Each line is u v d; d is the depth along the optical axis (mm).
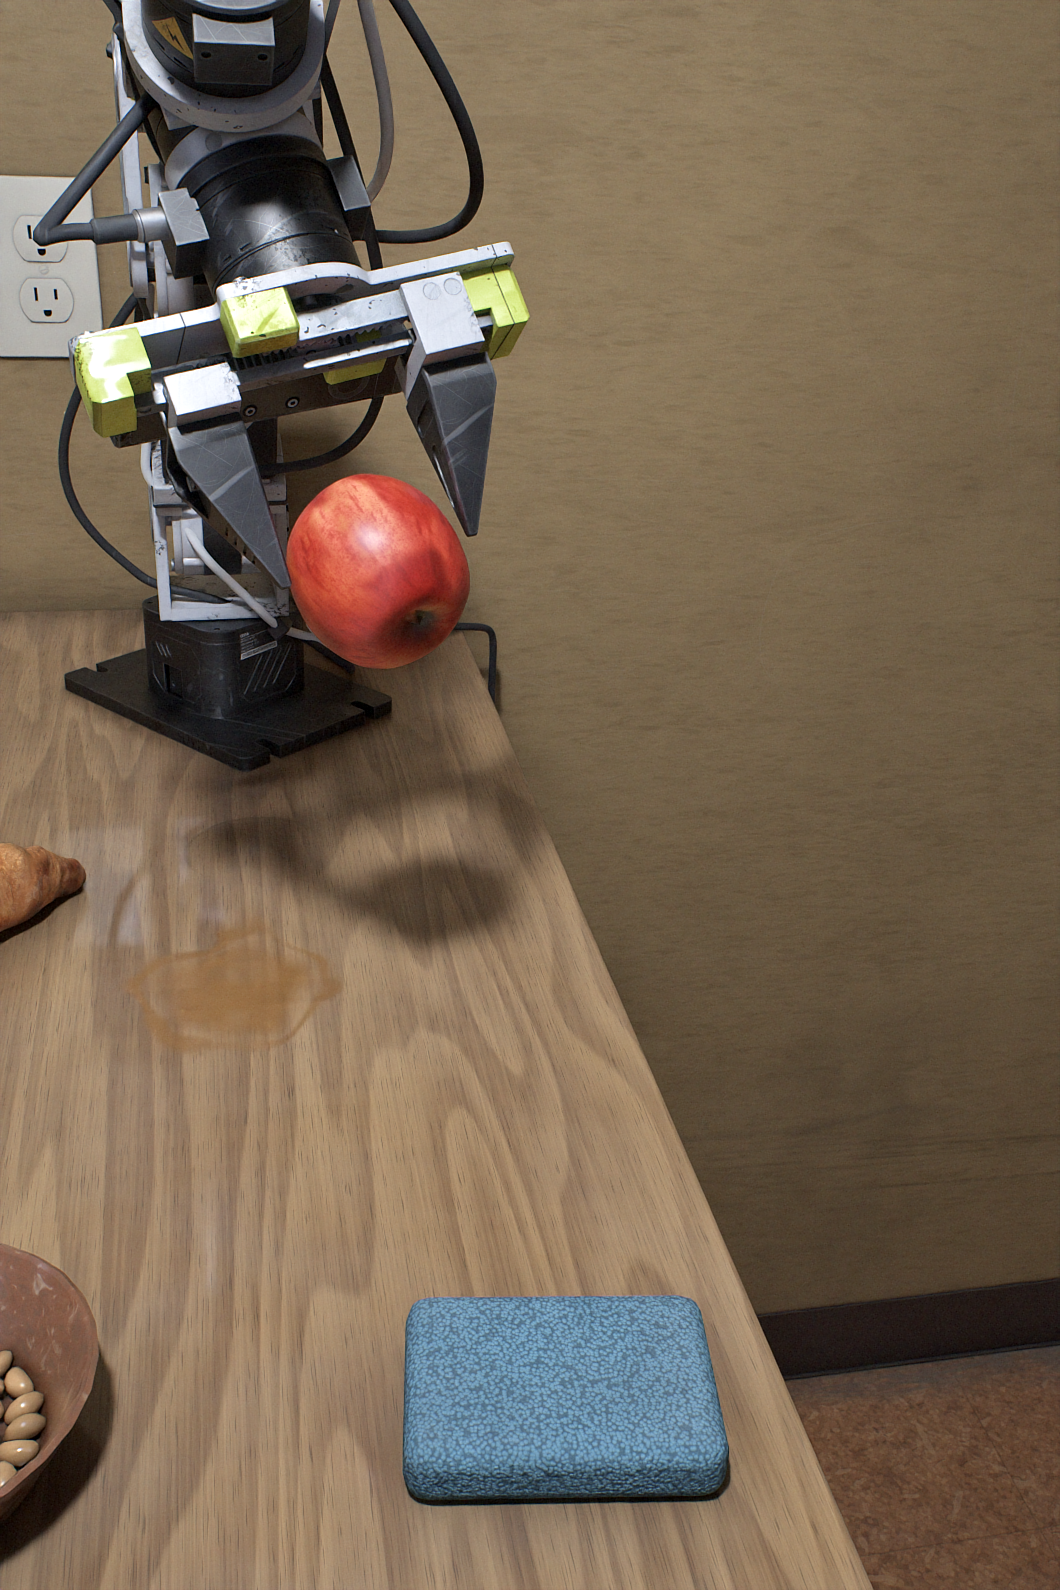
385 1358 506
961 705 1306
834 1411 1630
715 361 1123
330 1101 624
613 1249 556
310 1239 554
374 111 999
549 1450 450
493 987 703
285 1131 606
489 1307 497
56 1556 437
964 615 1265
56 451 1061
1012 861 1397
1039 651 1296
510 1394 466
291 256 513
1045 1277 1680
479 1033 671
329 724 931
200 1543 442
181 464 513
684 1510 460
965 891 1403
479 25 988
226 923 742
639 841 1307
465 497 548
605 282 1080
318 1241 553
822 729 1290
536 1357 479
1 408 1041
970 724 1317
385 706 966
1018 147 1092
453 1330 487
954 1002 1464
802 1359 1659
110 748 909
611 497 1157
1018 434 1198
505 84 1007
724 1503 462
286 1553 441
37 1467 422
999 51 1059
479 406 546
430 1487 450
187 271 540
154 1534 444
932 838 1367
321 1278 537
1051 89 1078
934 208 1101
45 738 917
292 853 806
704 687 1249
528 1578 437
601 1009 691
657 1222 570
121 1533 444
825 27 1029
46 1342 481
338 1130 608
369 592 516
